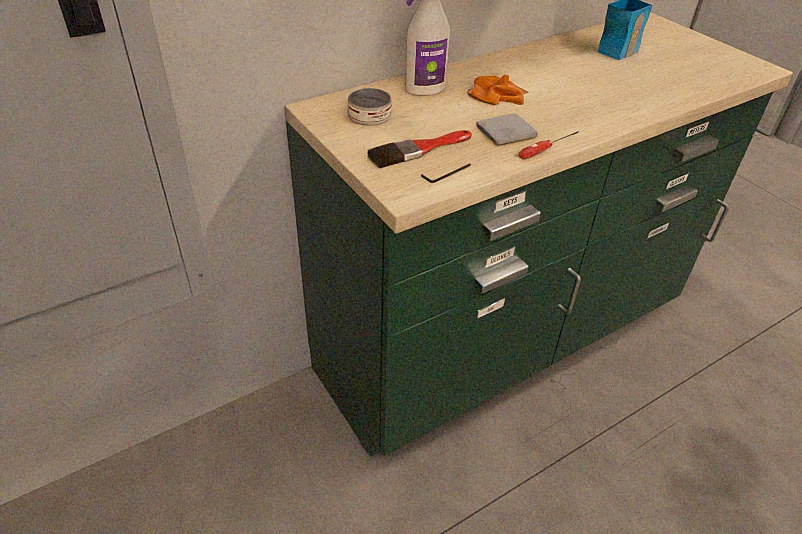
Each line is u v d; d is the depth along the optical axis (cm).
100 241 112.7
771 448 180.2
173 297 129.7
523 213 130.8
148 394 167.2
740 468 175.2
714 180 173.8
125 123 102.7
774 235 253.0
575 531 160.7
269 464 172.4
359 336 147.2
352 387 166.1
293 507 163.5
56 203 104.3
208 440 177.4
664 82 150.5
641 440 181.1
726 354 205.9
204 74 124.4
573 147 127.5
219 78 126.6
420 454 175.9
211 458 173.3
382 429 157.0
